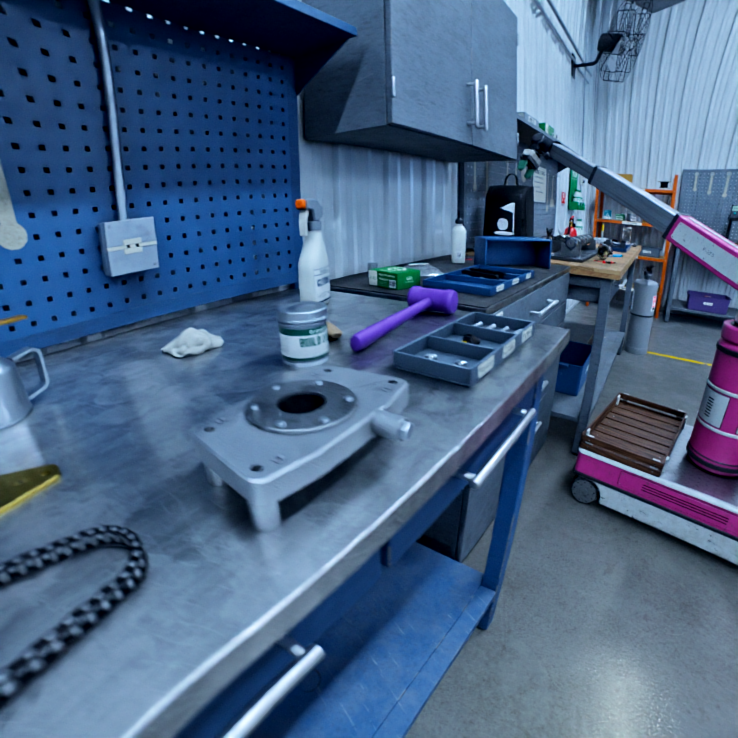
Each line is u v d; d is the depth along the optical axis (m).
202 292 0.906
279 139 0.973
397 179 1.478
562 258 1.714
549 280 1.310
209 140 0.825
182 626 0.205
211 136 0.826
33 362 0.633
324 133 1.026
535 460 1.832
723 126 3.551
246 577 0.244
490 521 1.347
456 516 1.129
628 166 4.222
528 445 0.800
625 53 2.986
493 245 1.515
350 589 0.354
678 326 3.848
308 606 0.246
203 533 0.280
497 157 1.483
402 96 0.904
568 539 1.345
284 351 0.597
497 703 0.836
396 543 0.408
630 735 0.762
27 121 0.554
